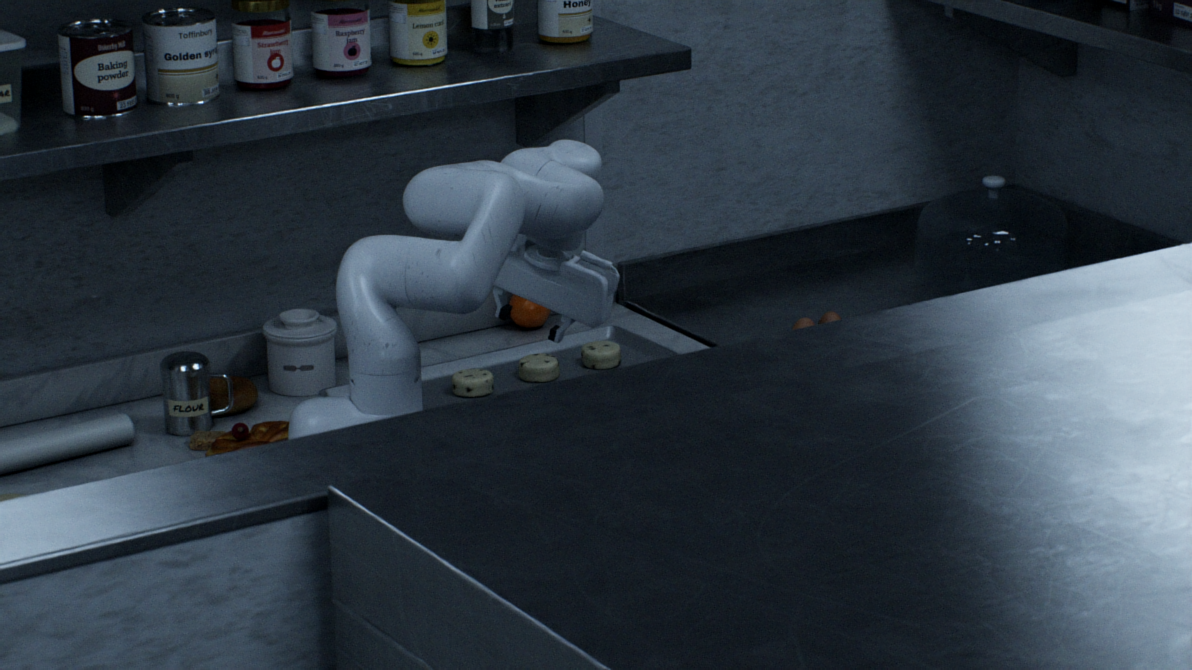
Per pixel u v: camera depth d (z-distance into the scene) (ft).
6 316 14.156
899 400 5.827
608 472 5.481
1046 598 4.911
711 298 15.955
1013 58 17.044
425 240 11.555
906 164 16.835
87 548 5.271
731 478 5.444
